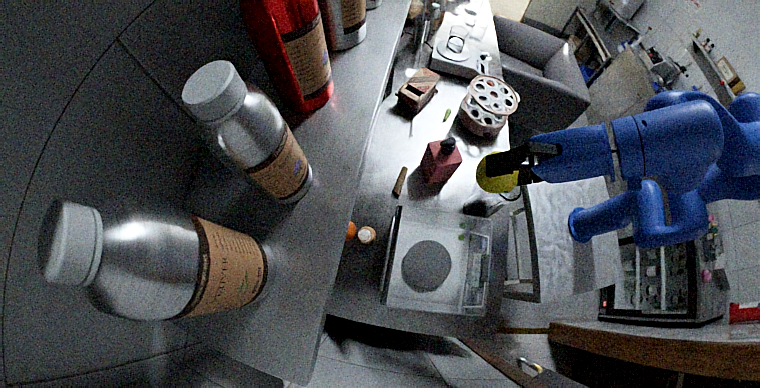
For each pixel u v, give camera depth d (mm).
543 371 915
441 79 864
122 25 102
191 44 185
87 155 103
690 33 710
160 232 81
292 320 188
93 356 88
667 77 1082
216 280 113
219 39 222
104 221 61
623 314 1000
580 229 587
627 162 174
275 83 228
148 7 118
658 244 314
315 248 214
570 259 587
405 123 780
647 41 1326
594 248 597
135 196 81
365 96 282
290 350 177
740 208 461
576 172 229
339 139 258
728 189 167
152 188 180
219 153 128
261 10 144
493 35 1011
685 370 272
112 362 107
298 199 229
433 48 874
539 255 596
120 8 93
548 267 581
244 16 151
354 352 505
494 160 300
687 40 829
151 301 70
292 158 179
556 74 1329
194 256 98
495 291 583
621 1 1355
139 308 65
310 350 178
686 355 302
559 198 663
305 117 269
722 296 437
